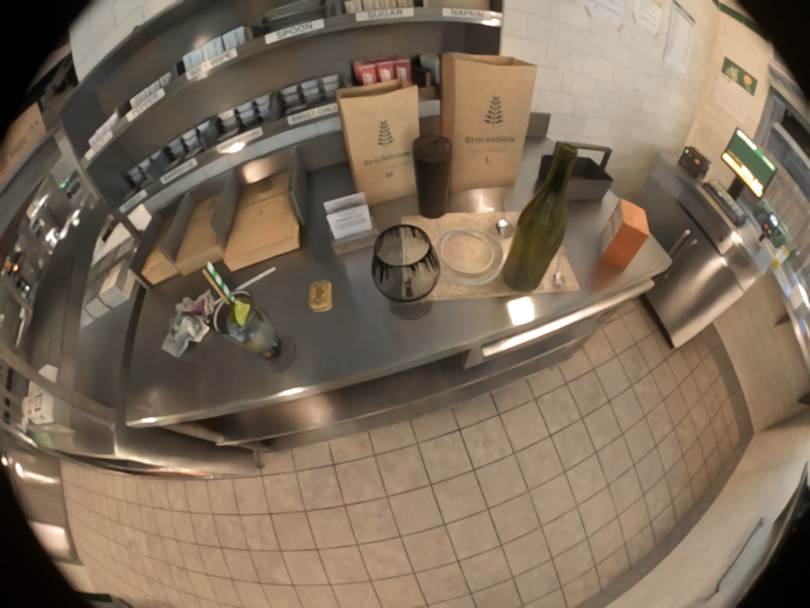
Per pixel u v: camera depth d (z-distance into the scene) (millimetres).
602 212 628
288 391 420
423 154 472
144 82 300
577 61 624
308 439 1012
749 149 433
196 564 712
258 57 438
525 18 486
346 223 525
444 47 563
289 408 767
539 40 558
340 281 533
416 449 1161
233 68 431
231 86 471
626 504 875
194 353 459
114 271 522
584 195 639
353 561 868
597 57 598
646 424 1084
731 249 689
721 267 768
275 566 813
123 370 446
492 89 442
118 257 559
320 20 318
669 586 310
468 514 984
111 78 202
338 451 1161
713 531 386
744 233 636
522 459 1099
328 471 1109
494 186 674
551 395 1249
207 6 231
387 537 939
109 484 825
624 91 730
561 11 446
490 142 557
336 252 563
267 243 548
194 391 415
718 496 585
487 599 725
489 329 465
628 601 412
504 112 492
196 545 789
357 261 558
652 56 533
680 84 631
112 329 500
